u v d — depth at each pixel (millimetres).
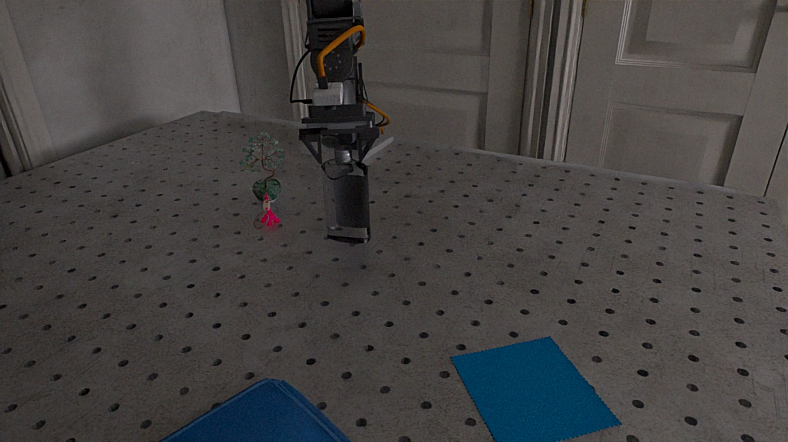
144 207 1015
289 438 522
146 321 707
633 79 1412
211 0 1833
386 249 859
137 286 780
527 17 1462
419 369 618
